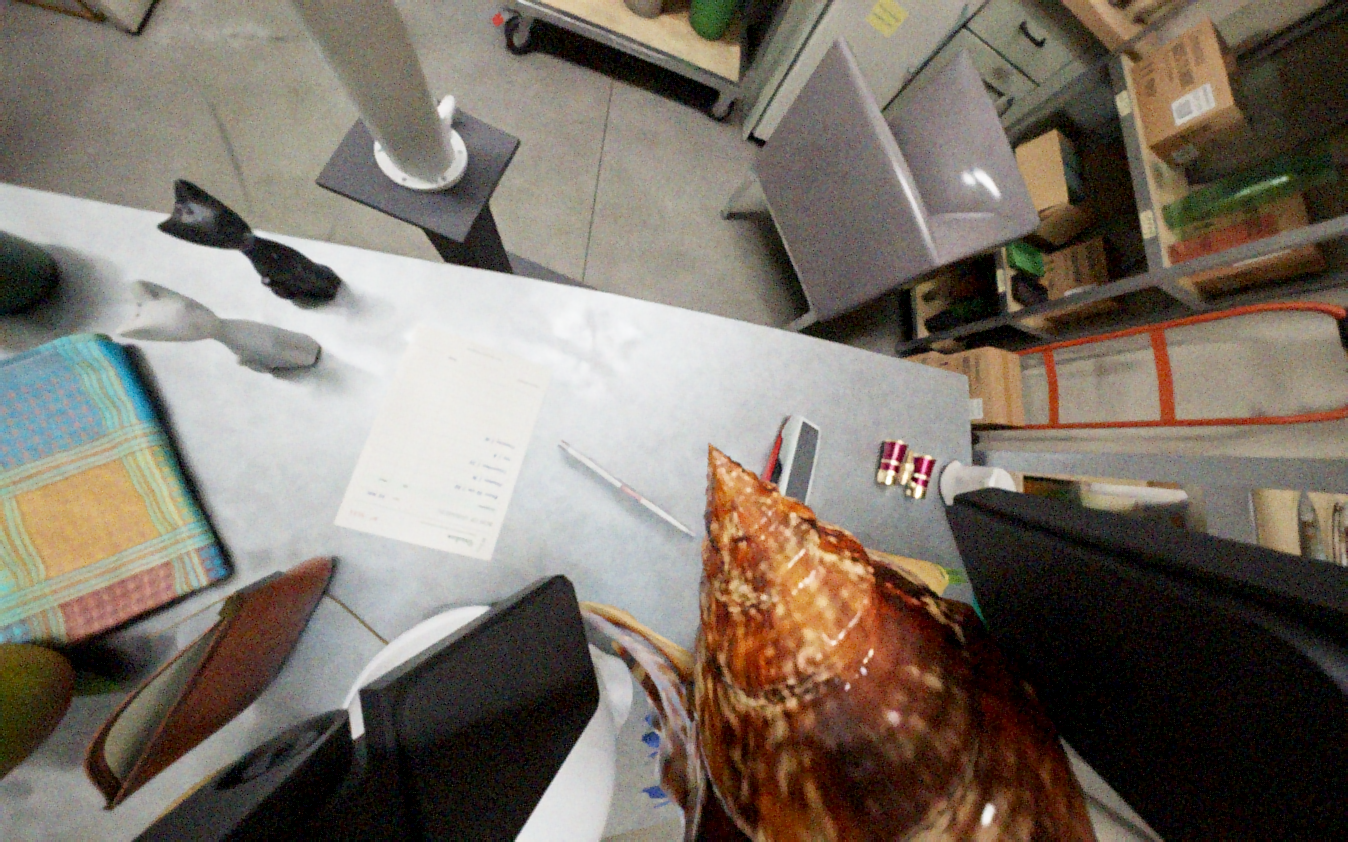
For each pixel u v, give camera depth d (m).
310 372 0.269
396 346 0.292
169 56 0.872
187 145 0.870
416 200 0.427
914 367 0.499
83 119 0.798
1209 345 0.957
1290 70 0.844
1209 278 0.872
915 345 1.569
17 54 0.763
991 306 1.516
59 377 0.205
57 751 0.196
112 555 0.209
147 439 0.218
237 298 0.256
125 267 0.234
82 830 0.195
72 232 0.225
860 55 1.099
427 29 1.119
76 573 0.202
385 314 0.291
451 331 0.308
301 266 0.243
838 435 0.437
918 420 0.490
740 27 1.347
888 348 1.664
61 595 0.197
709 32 1.250
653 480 0.354
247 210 0.906
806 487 0.347
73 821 0.194
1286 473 0.274
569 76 1.275
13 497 0.196
